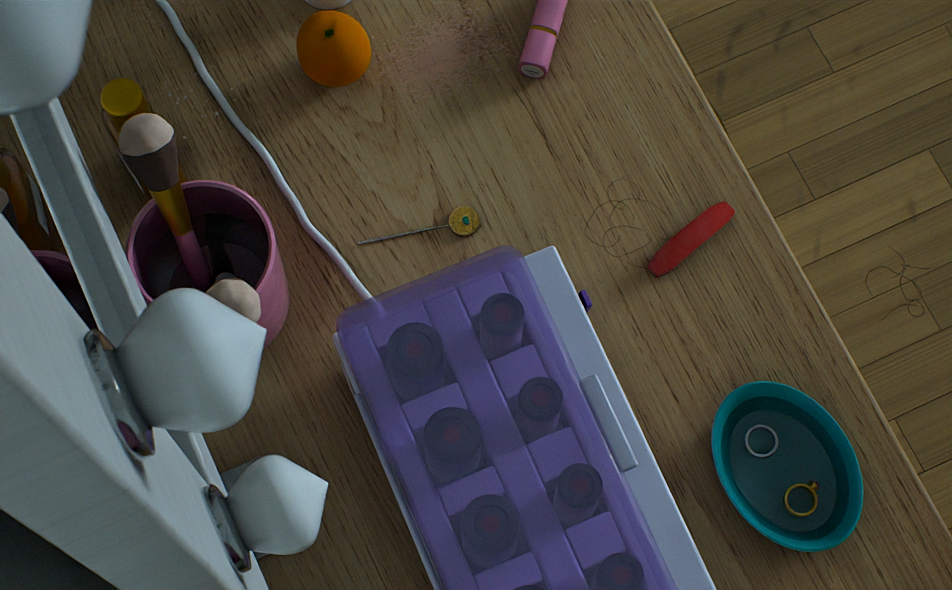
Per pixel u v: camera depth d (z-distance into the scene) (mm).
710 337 965
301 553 929
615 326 967
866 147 1818
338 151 1003
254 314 822
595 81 1015
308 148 1003
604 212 989
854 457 919
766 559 925
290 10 1032
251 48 1024
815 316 968
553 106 1010
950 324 1755
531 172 997
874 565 924
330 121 1009
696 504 935
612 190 993
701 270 977
